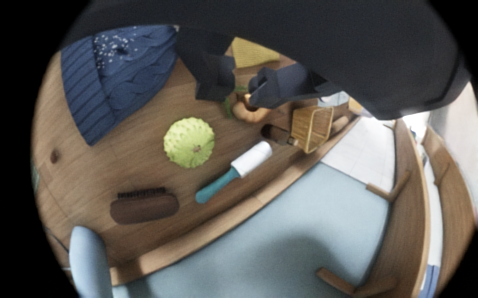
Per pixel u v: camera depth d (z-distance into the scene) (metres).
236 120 0.304
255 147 0.351
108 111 0.108
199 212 0.328
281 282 0.229
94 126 0.097
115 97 0.112
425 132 0.633
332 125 0.686
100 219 0.137
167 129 0.210
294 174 0.516
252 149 0.348
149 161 0.204
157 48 0.125
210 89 0.051
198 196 0.277
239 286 0.222
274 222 0.377
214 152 0.298
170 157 0.227
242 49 0.234
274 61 0.303
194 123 0.226
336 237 0.310
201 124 0.236
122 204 0.152
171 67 0.159
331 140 0.735
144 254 0.232
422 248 0.072
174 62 0.159
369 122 1.066
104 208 0.146
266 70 0.064
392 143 0.719
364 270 0.204
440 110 0.913
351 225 0.331
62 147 0.058
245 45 0.234
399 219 0.227
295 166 0.557
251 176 0.415
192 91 0.215
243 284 0.227
